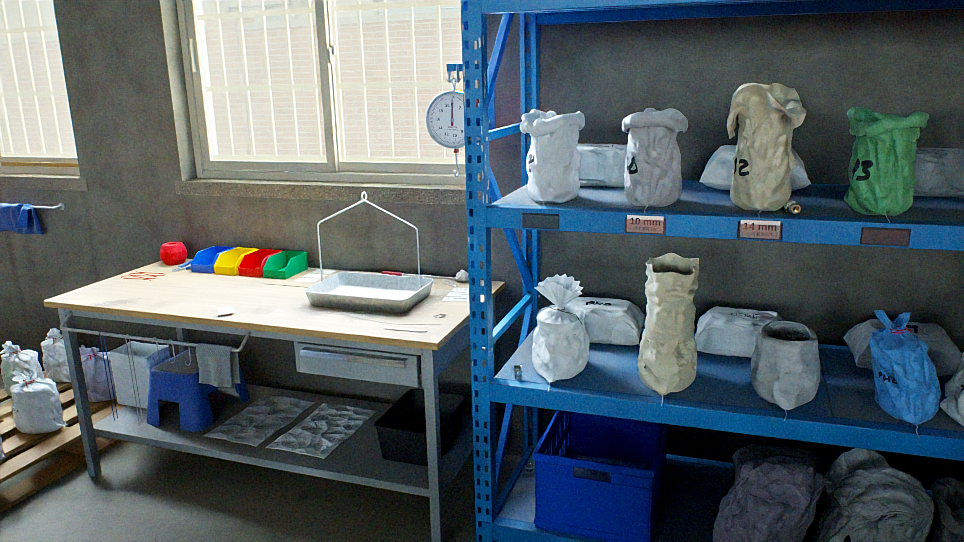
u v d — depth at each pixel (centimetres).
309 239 307.9
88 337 366.9
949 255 229.6
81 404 282.8
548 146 199.7
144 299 269.4
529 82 260.3
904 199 174.5
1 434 300.8
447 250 287.8
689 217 185.1
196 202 322.8
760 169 182.5
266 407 304.0
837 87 228.3
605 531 218.4
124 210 337.8
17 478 291.1
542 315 221.3
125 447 314.6
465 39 192.7
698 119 244.5
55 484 286.3
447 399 281.1
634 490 211.8
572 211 194.9
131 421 294.4
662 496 241.0
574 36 251.1
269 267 297.5
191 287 283.5
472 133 198.7
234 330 247.6
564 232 270.0
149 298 270.5
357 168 307.2
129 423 292.7
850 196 182.8
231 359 245.1
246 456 265.4
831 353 231.8
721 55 237.2
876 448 184.1
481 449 223.3
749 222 180.1
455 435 272.8
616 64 248.8
